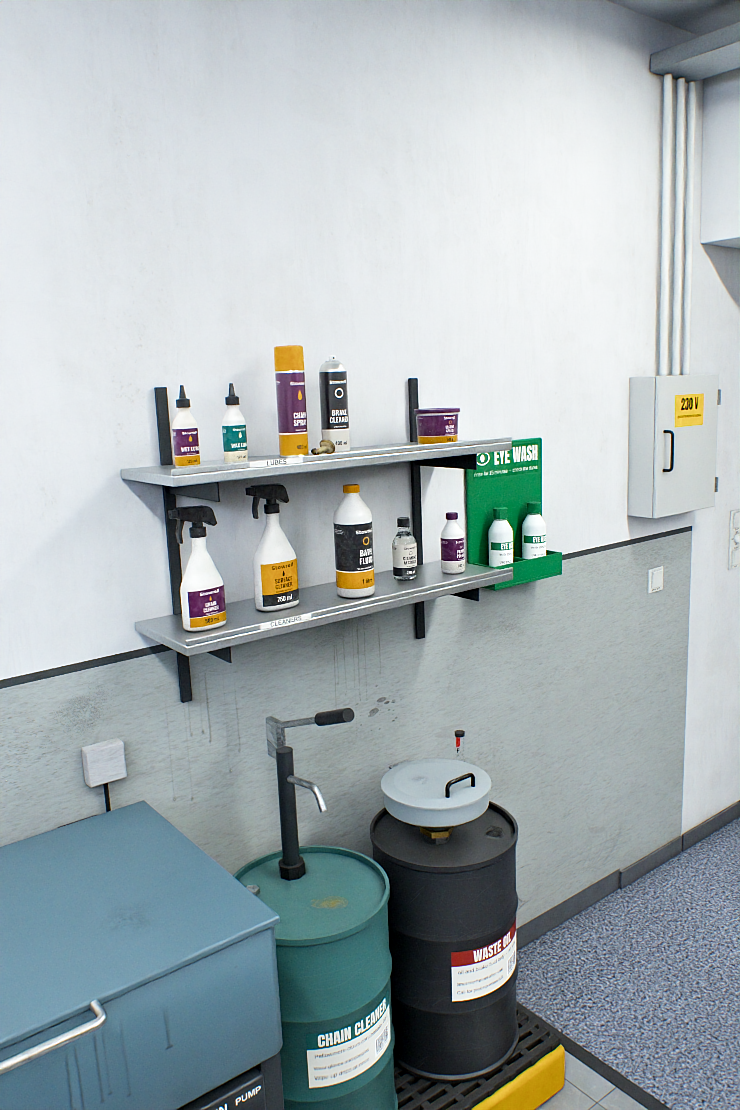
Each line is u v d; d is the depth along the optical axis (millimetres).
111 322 1714
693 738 3244
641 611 2933
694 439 2805
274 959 1408
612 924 2869
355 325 2071
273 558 1838
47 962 1294
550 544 2603
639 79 2586
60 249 1636
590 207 2524
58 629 1728
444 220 2196
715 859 3226
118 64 1656
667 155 2651
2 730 1685
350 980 1754
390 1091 1911
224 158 1814
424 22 2080
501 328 2366
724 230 2799
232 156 1824
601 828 2955
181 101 1741
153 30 1688
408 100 2081
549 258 2446
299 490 2035
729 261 2994
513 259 2361
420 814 1952
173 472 1565
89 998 1213
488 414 2377
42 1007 1197
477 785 2021
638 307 2717
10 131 1555
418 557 2266
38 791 1744
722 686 3325
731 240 2826
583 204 2504
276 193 1899
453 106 2167
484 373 2349
